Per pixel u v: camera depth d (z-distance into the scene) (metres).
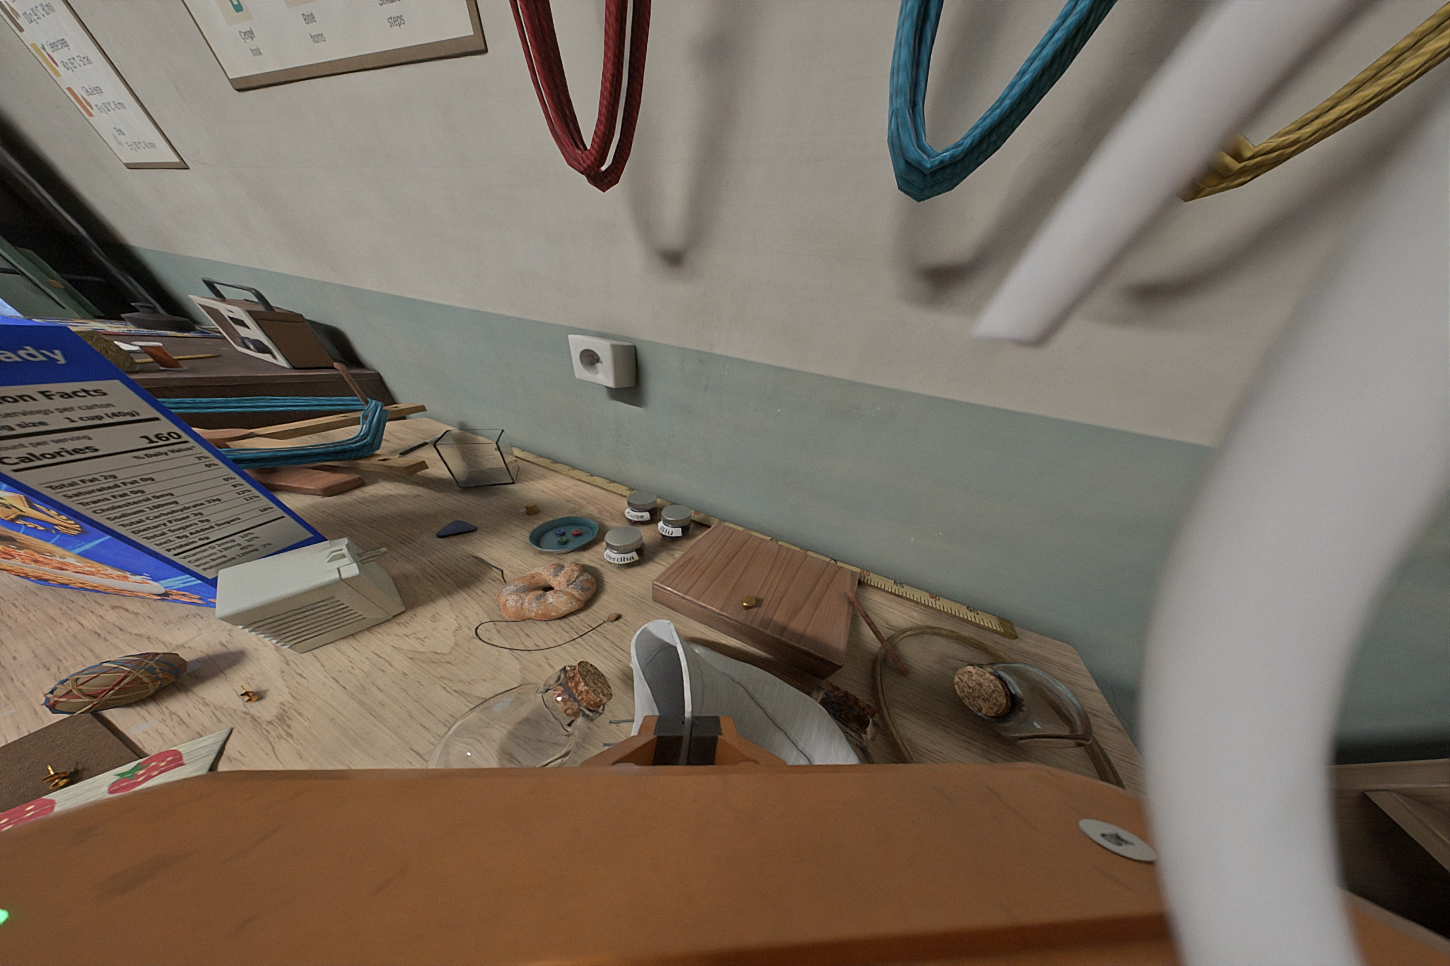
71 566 0.235
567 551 0.394
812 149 0.224
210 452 0.223
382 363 0.670
